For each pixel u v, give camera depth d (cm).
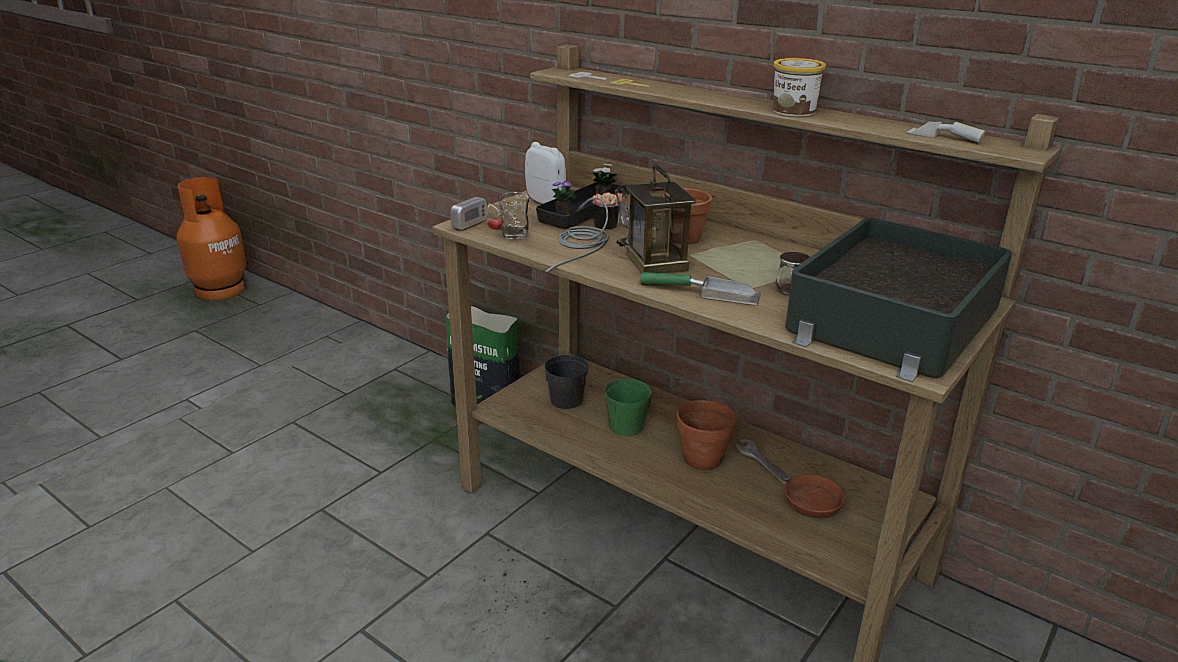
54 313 368.6
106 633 215.2
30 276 401.4
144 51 393.7
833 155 210.9
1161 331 181.1
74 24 403.6
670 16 224.5
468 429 253.8
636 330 271.6
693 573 235.8
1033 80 178.6
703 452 224.7
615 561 239.3
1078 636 217.2
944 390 156.6
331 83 320.0
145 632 215.8
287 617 220.3
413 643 213.4
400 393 315.0
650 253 197.9
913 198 202.7
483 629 217.5
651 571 236.3
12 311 370.0
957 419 209.2
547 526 251.8
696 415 233.6
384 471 274.4
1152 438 190.1
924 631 218.3
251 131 364.3
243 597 226.2
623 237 220.6
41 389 315.1
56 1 428.1
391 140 311.0
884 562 179.6
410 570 235.6
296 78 332.0
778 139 218.4
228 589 228.7
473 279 311.3
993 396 208.8
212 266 371.7
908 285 175.7
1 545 242.7
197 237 366.1
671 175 234.1
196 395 312.4
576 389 251.1
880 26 193.1
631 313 270.3
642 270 199.8
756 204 221.3
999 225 193.1
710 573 235.6
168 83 391.2
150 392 313.9
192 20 360.8
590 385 266.1
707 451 224.4
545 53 253.5
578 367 258.3
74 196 499.1
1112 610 210.1
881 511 214.8
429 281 327.7
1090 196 179.9
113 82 423.4
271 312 371.2
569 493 265.3
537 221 230.0
